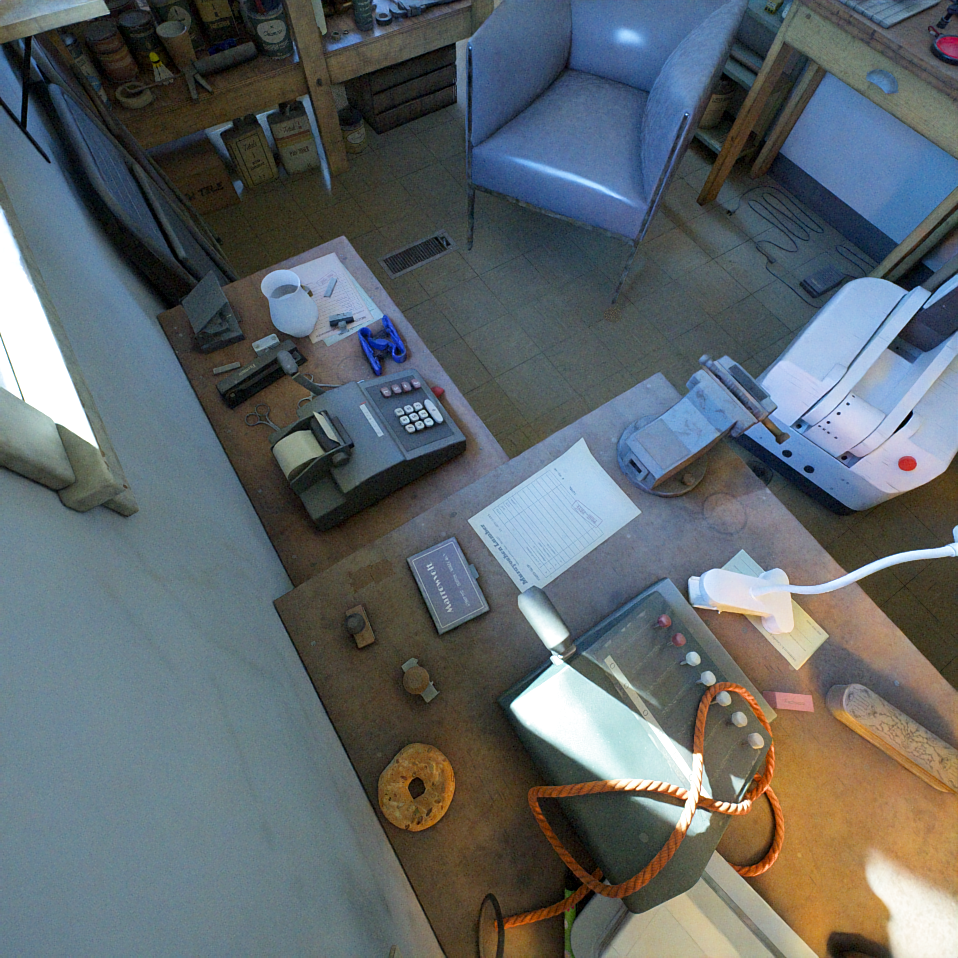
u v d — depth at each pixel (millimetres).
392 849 548
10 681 211
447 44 2047
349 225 2082
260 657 499
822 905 535
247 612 537
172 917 222
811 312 1960
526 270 2009
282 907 301
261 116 2257
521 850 547
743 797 476
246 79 1759
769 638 641
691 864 404
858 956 503
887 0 1417
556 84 1719
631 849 414
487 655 625
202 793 291
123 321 742
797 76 1966
